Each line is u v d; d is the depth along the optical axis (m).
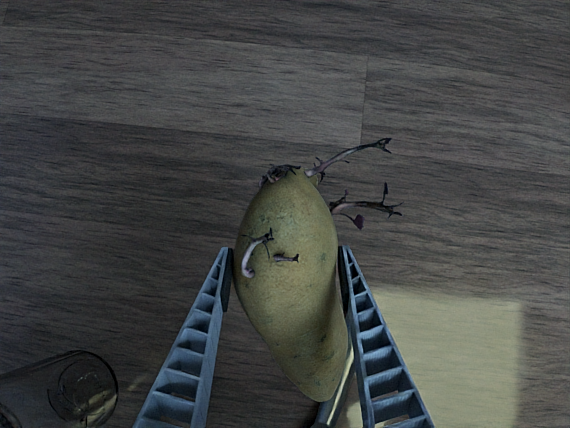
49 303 0.487
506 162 0.508
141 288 0.489
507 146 0.511
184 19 0.536
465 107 0.518
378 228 0.498
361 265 0.492
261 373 0.476
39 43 0.533
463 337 0.480
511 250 0.494
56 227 0.499
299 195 0.198
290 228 0.190
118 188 0.506
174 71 0.526
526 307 0.484
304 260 0.190
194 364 0.163
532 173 0.506
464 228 0.497
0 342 0.481
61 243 0.497
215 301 0.182
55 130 0.516
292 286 0.189
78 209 0.502
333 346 0.210
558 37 0.532
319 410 0.455
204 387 0.151
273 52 0.529
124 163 0.510
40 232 0.499
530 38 0.531
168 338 0.481
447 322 0.483
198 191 0.505
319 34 0.532
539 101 0.519
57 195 0.505
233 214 0.501
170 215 0.501
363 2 0.538
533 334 0.480
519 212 0.500
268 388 0.474
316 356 0.207
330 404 0.449
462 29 0.533
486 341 0.479
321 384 0.215
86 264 0.493
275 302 0.191
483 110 0.517
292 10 0.537
